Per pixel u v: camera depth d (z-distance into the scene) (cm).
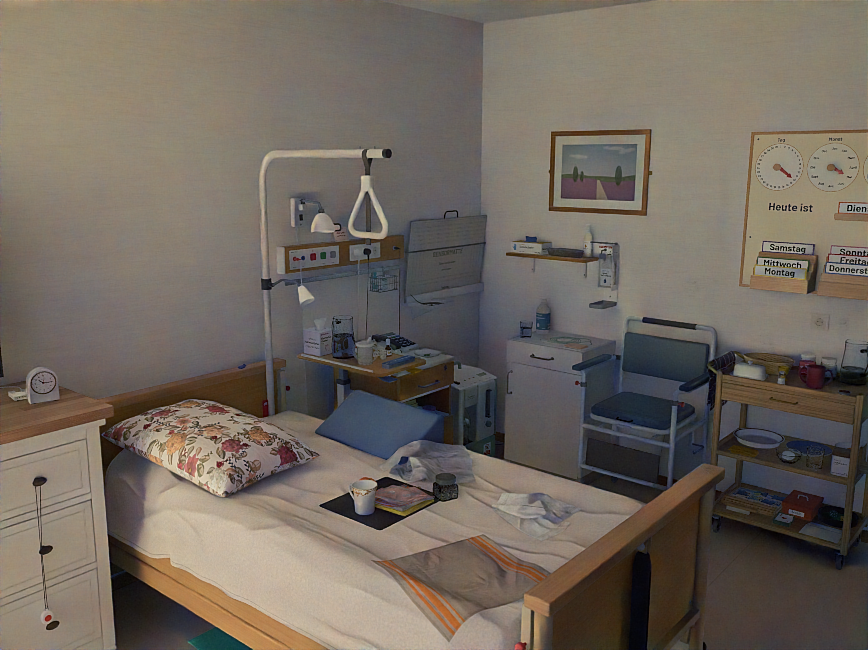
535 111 474.8
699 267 424.9
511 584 214.1
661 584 237.3
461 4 430.7
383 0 420.9
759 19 388.3
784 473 412.4
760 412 415.6
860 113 366.7
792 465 372.2
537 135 476.3
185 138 344.0
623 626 219.8
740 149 402.7
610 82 441.8
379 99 429.6
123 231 327.8
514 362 463.6
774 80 387.9
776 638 312.7
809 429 401.3
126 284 331.7
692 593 258.8
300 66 386.3
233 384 364.5
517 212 493.4
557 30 457.9
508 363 465.5
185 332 356.1
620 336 460.7
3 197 291.1
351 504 267.9
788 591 346.7
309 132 395.6
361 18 412.4
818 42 373.4
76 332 318.1
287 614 235.9
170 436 287.5
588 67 448.9
